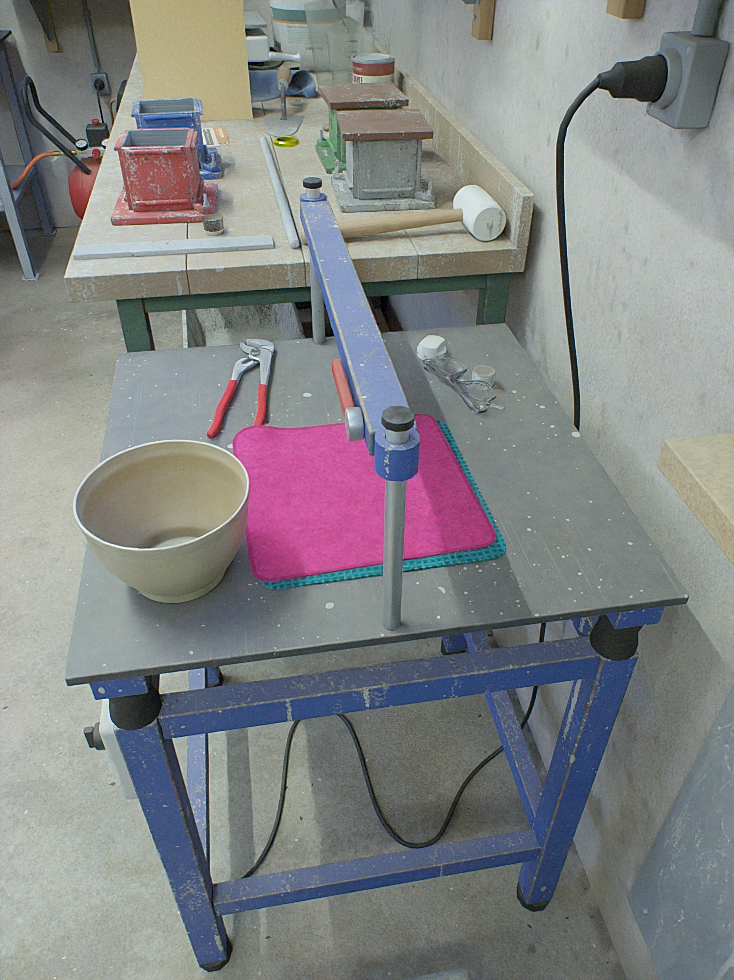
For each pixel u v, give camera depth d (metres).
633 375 0.948
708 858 0.884
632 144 0.892
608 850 1.184
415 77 1.851
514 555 0.804
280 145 1.618
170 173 1.245
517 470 0.917
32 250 3.368
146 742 0.788
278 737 1.489
